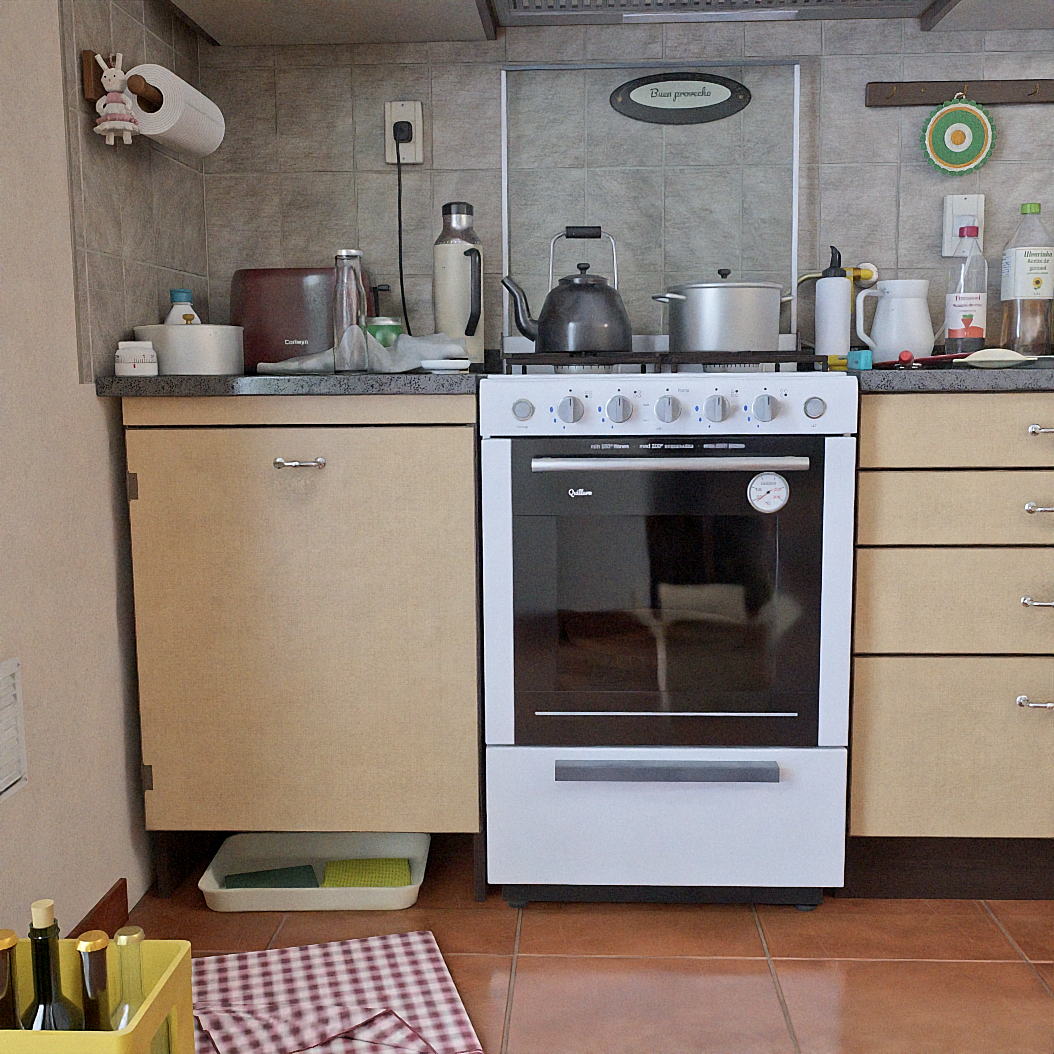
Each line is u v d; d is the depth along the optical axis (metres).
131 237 2.017
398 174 2.296
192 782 1.967
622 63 2.285
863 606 1.882
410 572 1.907
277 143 2.387
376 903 1.989
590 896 1.994
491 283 2.402
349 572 1.911
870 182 2.345
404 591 1.911
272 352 2.204
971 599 1.873
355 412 1.879
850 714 1.914
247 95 2.376
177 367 1.938
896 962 1.807
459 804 1.952
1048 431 1.807
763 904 2.007
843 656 1.848
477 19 2.195
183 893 2.068
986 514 1.855
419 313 2.416
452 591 1.908
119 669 1.959
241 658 1.937
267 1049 1.550
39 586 1.673
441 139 2.371
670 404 1.779
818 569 1.834
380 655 1.926
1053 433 1.835
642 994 1.722
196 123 1.942
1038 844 2.001
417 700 1.933
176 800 1.972
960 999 1.700
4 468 1.573
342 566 1.910
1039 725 1.894
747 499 1.825
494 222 2.387
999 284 2.359
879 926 1.924
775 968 1.792
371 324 2.107
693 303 2.102
